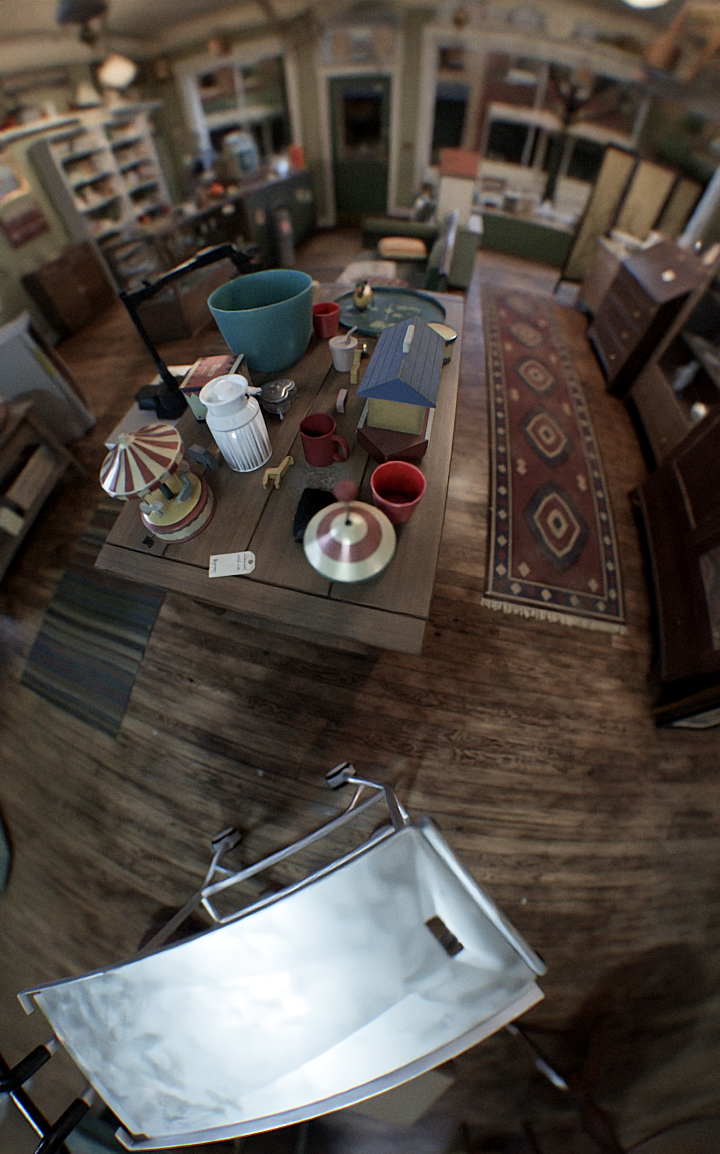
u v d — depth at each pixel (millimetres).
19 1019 525
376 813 1086
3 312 2022
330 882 324
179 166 2954
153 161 2414
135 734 1200
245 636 1370
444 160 1661
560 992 703
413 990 256
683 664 1026
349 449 702
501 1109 447
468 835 1034
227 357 760
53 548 1581
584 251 2255
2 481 1437
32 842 961
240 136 1786
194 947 279
